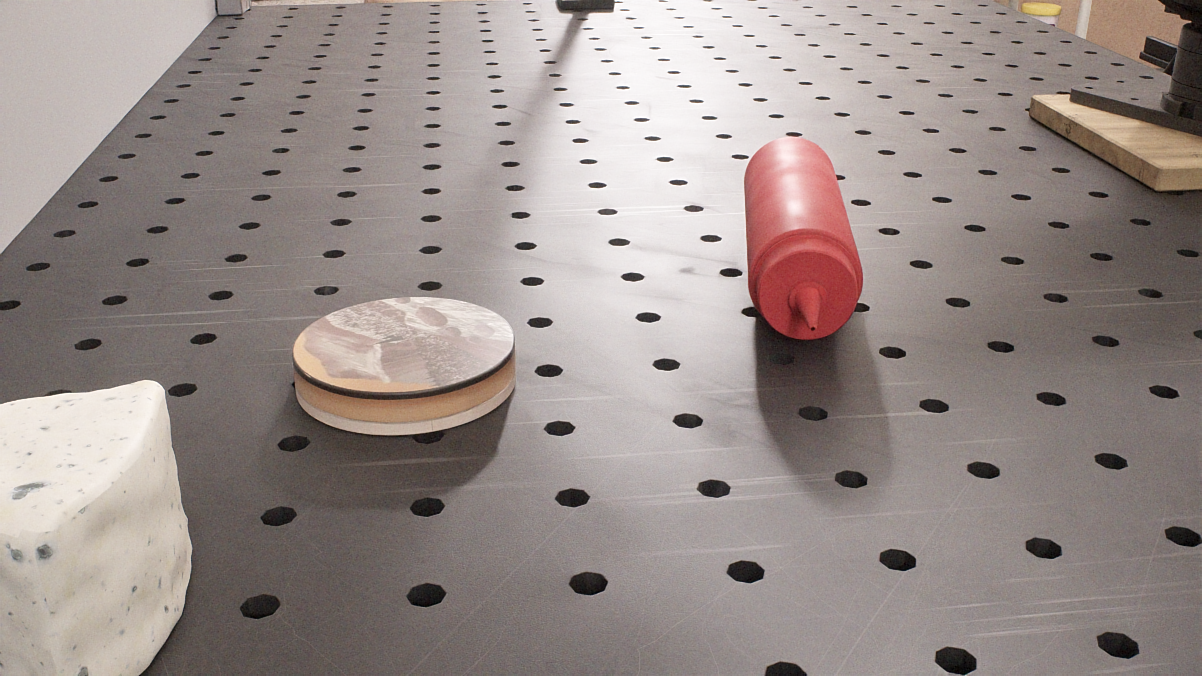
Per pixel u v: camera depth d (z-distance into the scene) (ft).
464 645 1.182
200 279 2.028
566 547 1.333
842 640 1.191
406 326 1.705
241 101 3.124
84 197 2.418
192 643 1.180
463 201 2.399
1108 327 1.870
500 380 1.615
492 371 1.591
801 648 1.180
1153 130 2.709
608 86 3.280
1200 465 1.494
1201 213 2.365
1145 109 2.768
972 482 1.458
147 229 2.249
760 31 3.995
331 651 1.172
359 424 1.550
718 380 1.700
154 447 1.138
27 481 1.043
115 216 2.314
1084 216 2.342
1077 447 1.534
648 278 2.040
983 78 3.405
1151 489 1.444
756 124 2.935
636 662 1.161
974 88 3.294
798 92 3.233
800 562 1.309
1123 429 1.577
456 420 1.571
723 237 2.221
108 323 1.865
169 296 1.962
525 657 1.166
